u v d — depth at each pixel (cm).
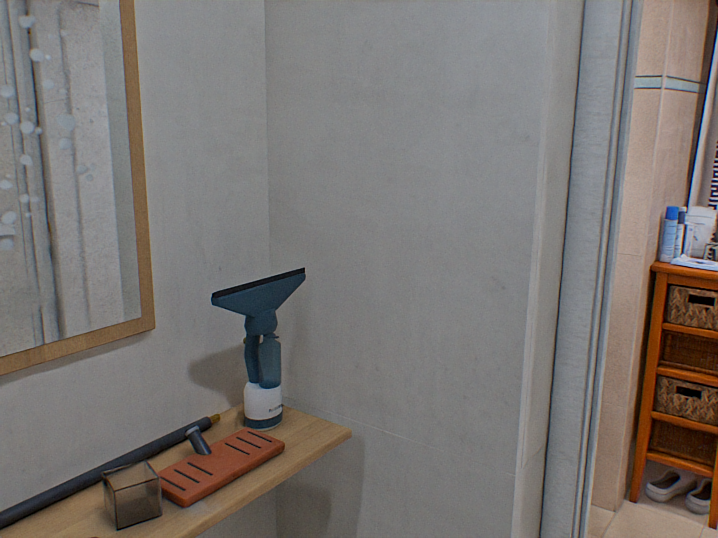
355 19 137.5
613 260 137.6
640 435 267.5
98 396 130.9
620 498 272.3
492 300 131.0
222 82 144.5
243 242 156.8
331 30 141.5
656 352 257.7
